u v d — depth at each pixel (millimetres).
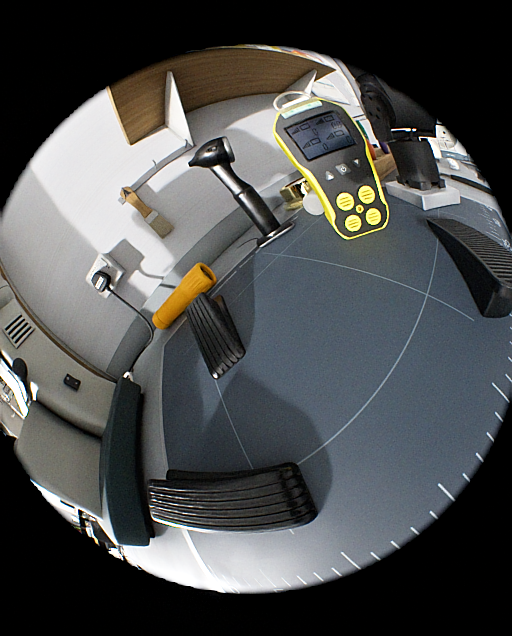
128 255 301
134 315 370
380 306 69
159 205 283
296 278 133
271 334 113
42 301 173
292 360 89
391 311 63
